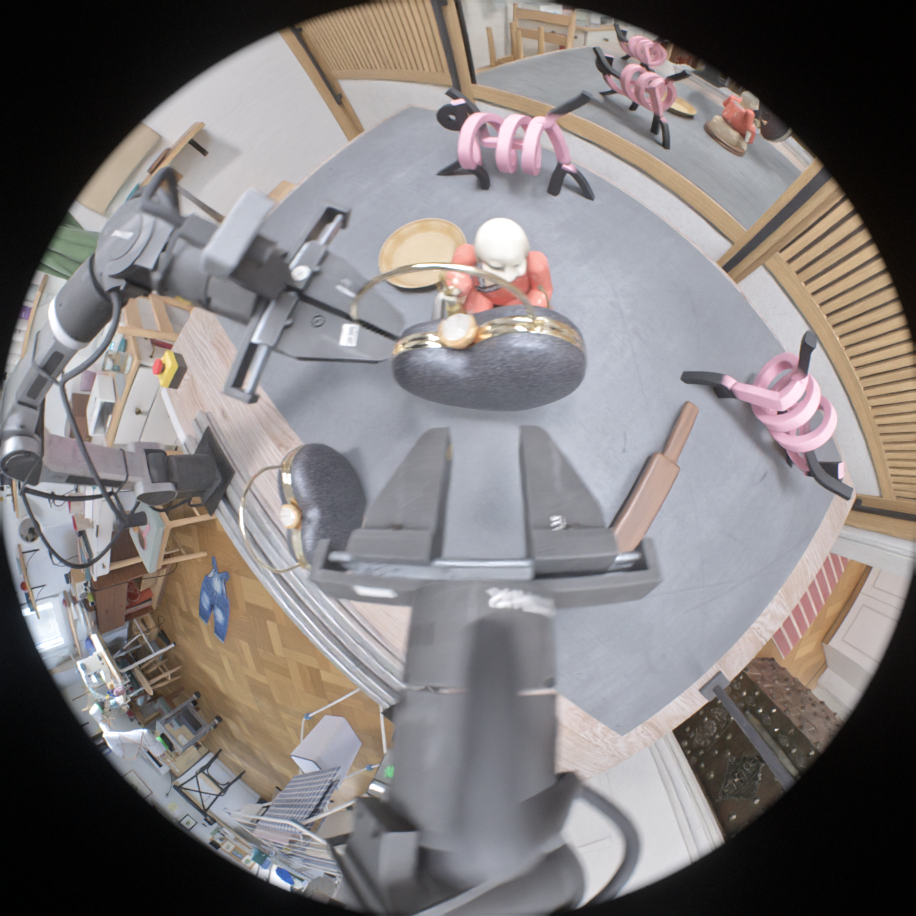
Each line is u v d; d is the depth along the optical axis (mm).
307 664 1346
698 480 381
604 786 435
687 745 837
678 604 385
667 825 217
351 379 461
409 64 364
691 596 381
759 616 354
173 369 498
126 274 92
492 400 267
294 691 1376
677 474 353
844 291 189
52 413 508
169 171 53
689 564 383
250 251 94
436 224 421
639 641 395
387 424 452
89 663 742
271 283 134
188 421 536
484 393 247
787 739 345
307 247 146
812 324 308
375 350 185
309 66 383
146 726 1402
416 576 115
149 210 50
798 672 860
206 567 1459
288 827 378
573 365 199
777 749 347
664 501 391
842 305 208
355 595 124
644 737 387
